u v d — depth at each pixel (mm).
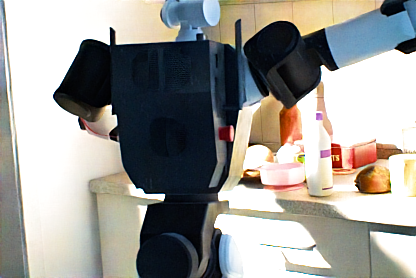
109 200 3161
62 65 3147
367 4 3153
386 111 3162
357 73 3209
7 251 3104
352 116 3243
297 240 2720
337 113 3277
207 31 3583
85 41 2305
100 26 3256
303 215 2697
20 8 3005
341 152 3059
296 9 3323
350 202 2600
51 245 3138
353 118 3241
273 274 2788
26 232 3048
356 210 2562
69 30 3163
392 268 2544
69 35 3164
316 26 3283
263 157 3157
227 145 2156
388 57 3131
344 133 3270
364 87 3200
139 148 2115
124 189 3080
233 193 2814
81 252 3228
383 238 2549
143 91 2085
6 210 3080
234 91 2154
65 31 3151
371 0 3142
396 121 3144
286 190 2794
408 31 2095
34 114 3074
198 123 2071
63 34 3146
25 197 3041
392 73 3130
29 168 3048
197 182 2102
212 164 2085
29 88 3040
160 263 2050
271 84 2138
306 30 3310
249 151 3177
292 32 2119
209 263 2154
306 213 2662
